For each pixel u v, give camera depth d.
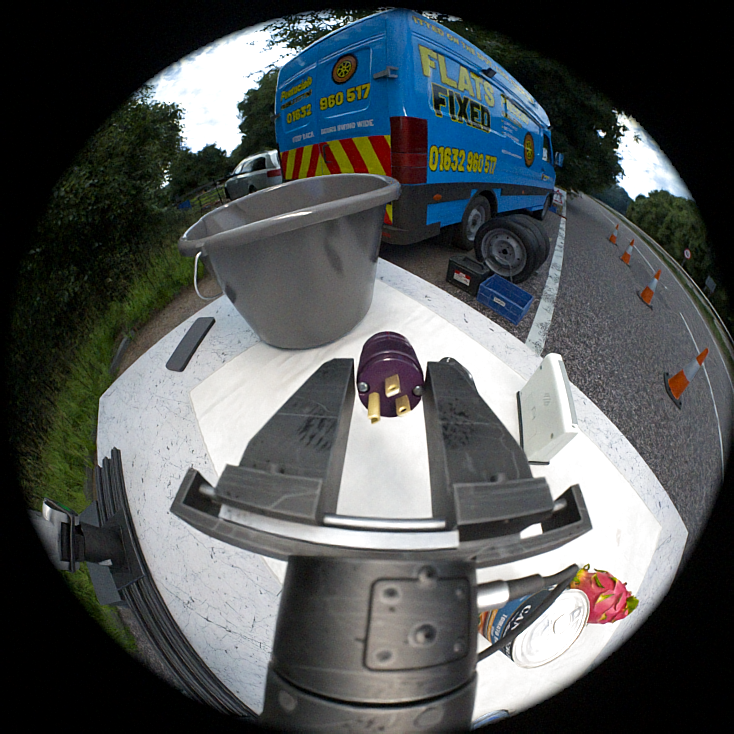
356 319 0.395
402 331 0.424
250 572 0.206
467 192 1.604
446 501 0.067
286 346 0.384
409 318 0.443
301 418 0.093
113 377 1.597
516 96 0.923
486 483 0.062
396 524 0.064
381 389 0.123
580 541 0.186
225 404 0.353
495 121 1.128
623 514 0.182
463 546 0.066
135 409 0.352
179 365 0.399
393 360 0.117
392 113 0.840
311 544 0.054
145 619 0.098
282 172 2.024
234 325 0.470
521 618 0.094
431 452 0.099
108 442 0.301
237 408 0.348
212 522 0.055
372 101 0.823
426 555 0.052
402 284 0.512
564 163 4.258
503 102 0.962
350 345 0.400
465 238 2.124
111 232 1.898
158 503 0.246
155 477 0.272
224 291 0.294
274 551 0.051
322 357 0.393
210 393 0.367
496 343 0.400
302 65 0.710
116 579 0.116
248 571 0.207
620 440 0.259
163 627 0.105
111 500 0.214
